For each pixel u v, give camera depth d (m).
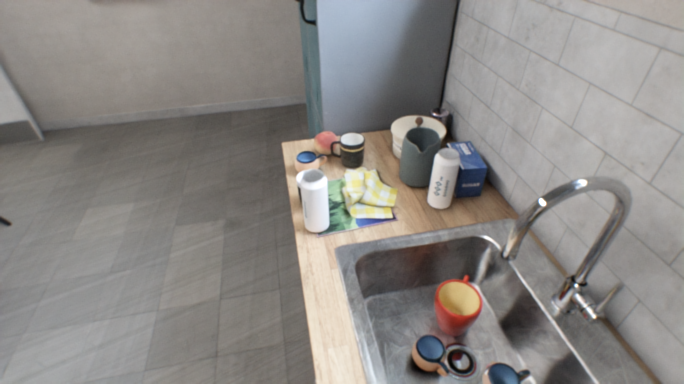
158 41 3.063
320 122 1.435
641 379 0.679
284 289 1.941
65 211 2.471
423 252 0.968
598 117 0.727
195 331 1.768
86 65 3.074
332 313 0.801
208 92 3.402
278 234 2.254
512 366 0.872
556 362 0.771
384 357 0.896
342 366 0.712
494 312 0.977
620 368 0.695
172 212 2.435
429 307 0.999
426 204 1.068
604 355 0.714
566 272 0.870
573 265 0.847
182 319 1.820
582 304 0.733
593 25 0.711
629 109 0.662
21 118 3.028
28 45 2.911
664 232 0.631
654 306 0.667
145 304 1.892
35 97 3.153
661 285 0.649
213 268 2.062
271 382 1.576
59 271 2.074
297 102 3.614
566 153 0.821
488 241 0.962
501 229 0.980
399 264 0.977
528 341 0.853
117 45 3.025
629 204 0.604
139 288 1.970
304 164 1.151
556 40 0.805
